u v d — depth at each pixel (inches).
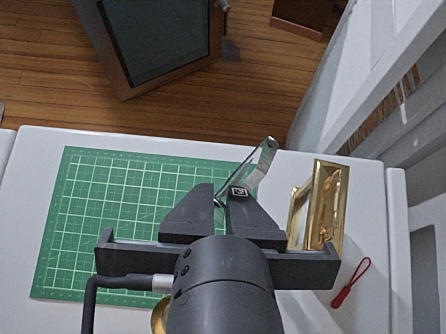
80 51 59.63
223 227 18.44
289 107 63.32
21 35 58.56
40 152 17.97
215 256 6.54
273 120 61.84
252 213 9.52
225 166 19.58
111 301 16.15
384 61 19.17
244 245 7.12
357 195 20.59
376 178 21.20
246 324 5.08
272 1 71.53
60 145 18.32
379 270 19.30
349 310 18.26
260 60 65.68
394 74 18.62
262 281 6.41
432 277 23.33
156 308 15.72
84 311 6.24
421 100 22.04
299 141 46.40
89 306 6.30
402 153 26.89
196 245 7.02
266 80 64.38
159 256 7.21
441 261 22.54
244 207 9.74
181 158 19.27
